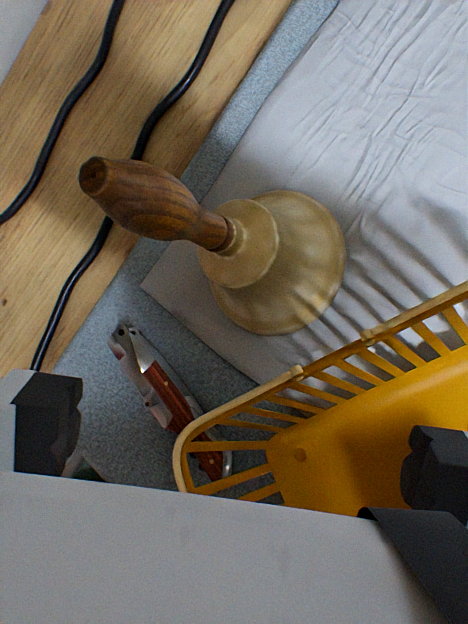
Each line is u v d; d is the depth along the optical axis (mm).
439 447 120
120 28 435
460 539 78
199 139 394
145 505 77
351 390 276
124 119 423
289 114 341
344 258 311
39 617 60
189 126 399
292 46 348
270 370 326
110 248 414
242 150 351
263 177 343
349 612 66
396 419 290
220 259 279
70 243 430
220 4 392
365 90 324
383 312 304
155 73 417
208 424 250
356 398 292
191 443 256
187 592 65
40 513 73
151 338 363
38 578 65
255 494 284
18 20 471
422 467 122
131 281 375
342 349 228
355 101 326
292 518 79
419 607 68
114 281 383
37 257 442
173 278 361
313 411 289
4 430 113
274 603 65
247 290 288
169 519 75
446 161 301
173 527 74
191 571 68
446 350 267
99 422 372
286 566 70
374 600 68
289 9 355
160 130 409
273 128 344
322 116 332
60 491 78
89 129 436
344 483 297
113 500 77
